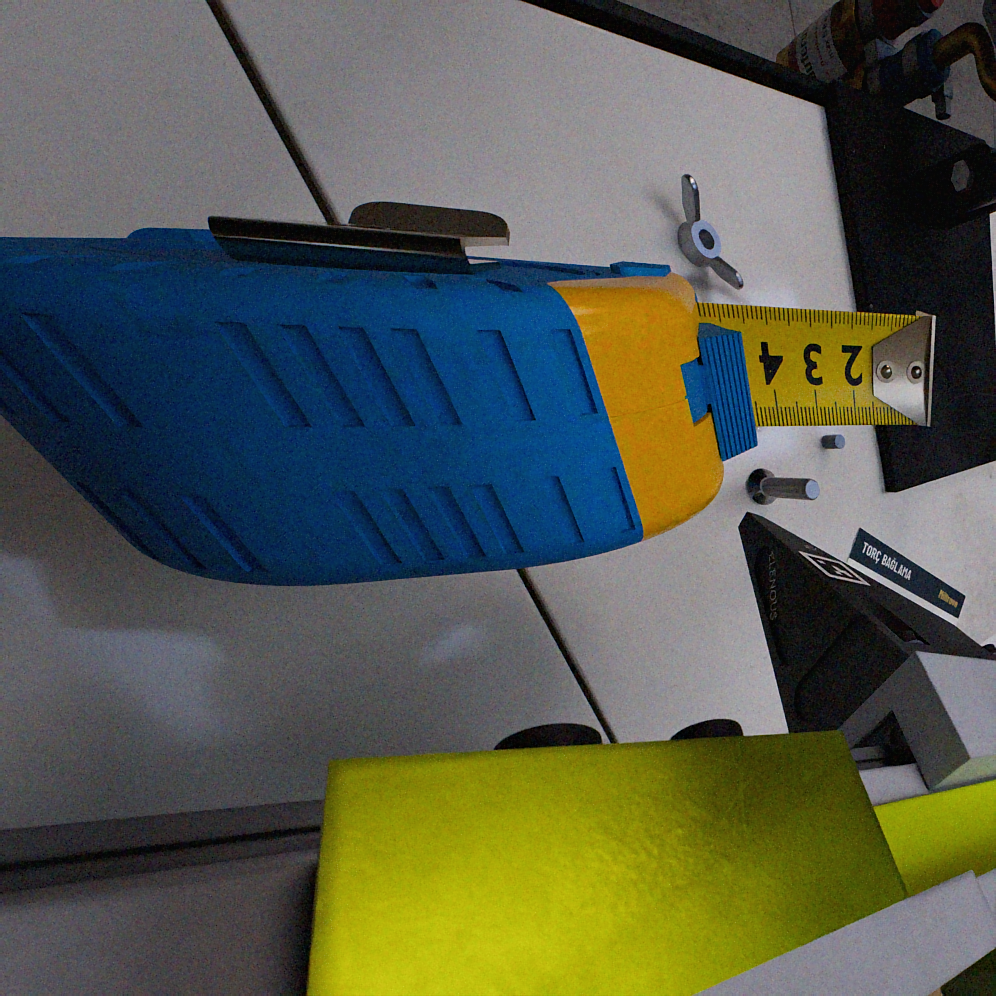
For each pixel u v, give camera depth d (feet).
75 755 0.351
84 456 0.173
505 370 0.196
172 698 0.376
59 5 0.293
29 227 0.301
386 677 0.459
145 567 0.355
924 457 0.885
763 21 2.732
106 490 0.181
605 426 0.227
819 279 0.687
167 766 0.381
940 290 0.824
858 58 0.726
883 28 0.690
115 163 0.315
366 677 0.449
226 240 0.195
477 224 0.282
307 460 0.185
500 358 0.194
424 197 0.412
